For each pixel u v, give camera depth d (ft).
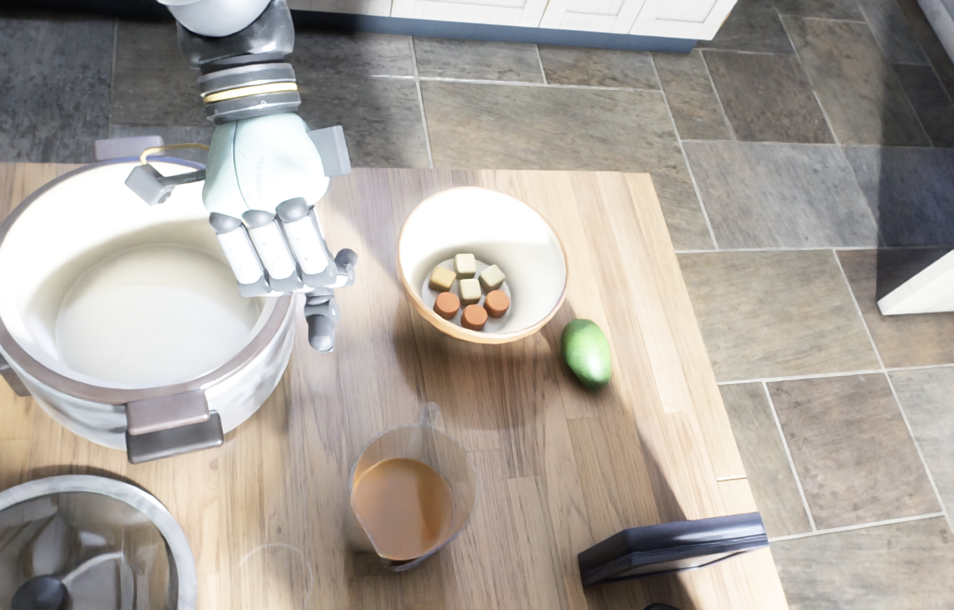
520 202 3.005
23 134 6.297
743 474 3.056
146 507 2.432
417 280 2.996
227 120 1.564
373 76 7.540
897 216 8.445
